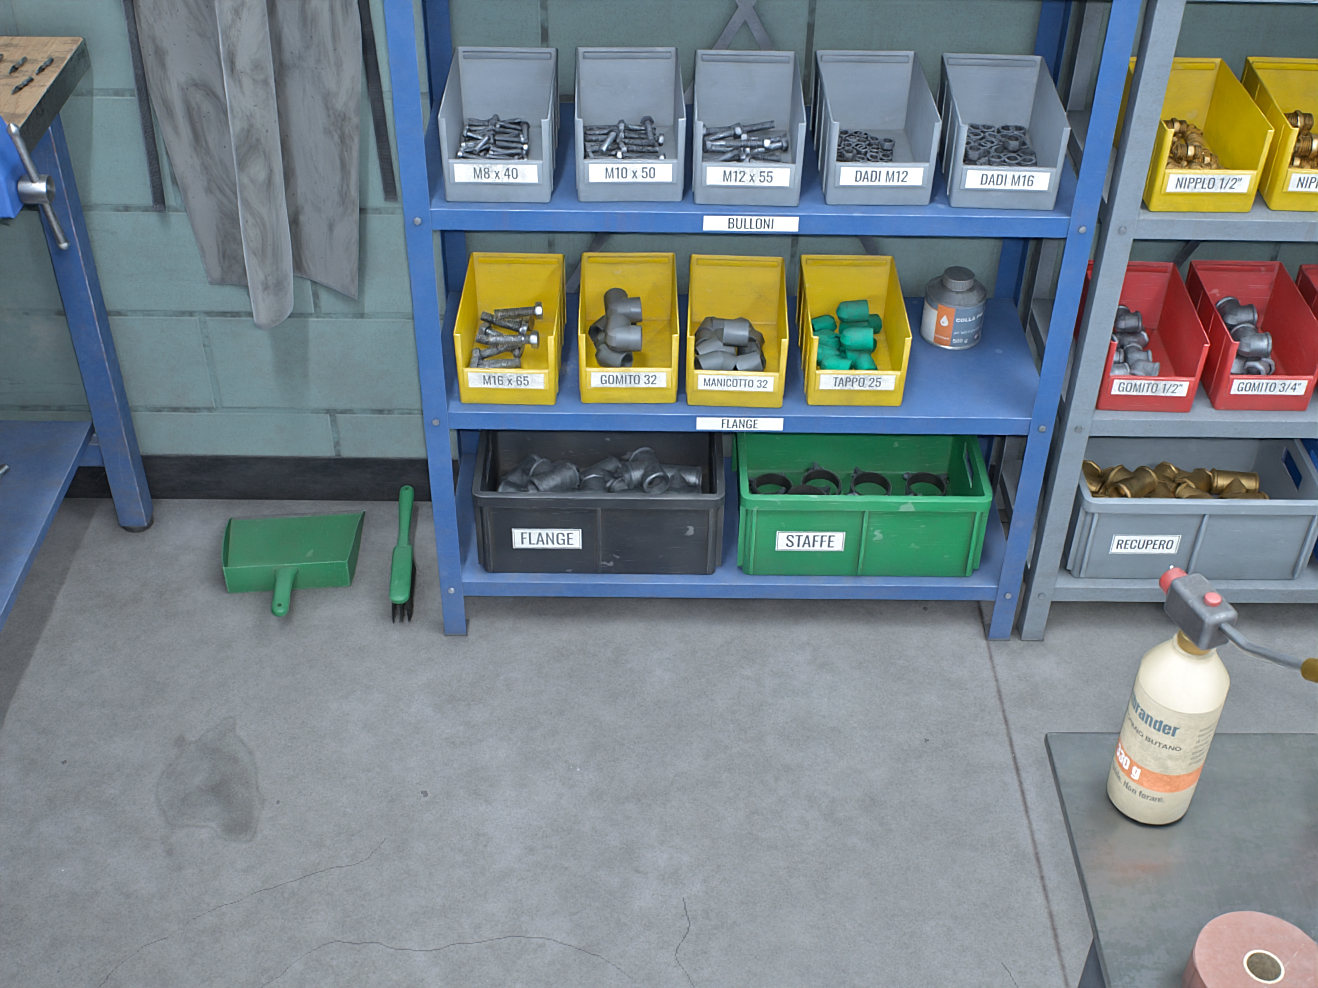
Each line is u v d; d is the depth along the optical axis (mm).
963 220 2172
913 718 2524
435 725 2495
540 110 2339
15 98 2182
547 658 2616
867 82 2321
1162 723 1193
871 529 2543
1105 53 2019
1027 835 2342
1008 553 2546
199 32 2361
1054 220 2172
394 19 1987
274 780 2401
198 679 2564
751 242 2600
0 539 2503
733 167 2138
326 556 2803
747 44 2387
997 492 2913
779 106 2336
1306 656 2648
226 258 2607
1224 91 2282
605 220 2169
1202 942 1129
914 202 2184
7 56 2292
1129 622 2707
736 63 2296
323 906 2222
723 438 2850
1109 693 2574
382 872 2270
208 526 2866
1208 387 2429
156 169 2469
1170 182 2153
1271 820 1267
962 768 2443
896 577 2607
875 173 2151
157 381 2767
